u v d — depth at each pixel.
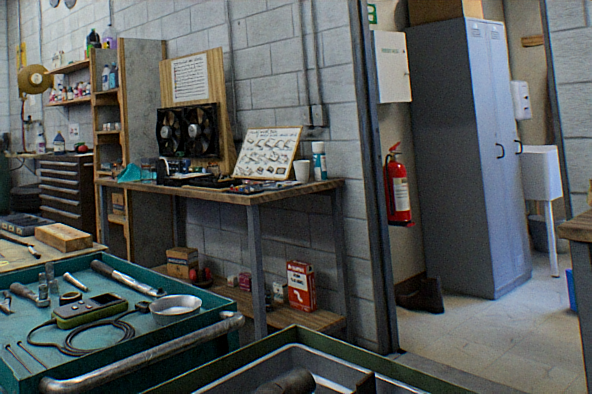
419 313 3.007
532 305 3.017
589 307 1.356
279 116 3.060
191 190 2.576
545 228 4.014
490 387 2.179
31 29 6.586
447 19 3.423
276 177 2.701
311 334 0.866
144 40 3.924
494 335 2.662
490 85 3.395
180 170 3.287
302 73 2.878
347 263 2.665
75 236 1.567
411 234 3.420
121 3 4.649
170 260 3.445
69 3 5.540
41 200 4.881
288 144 2.764
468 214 3.252
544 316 2.854
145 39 3.931
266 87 3.151
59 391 0.729
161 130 3.619
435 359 2.450
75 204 4.136
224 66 3.474
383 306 2.542
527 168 3.588
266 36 3.152
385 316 2.544
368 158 2.601
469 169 3.249
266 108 3.153
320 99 2.812
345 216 2.678
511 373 2.280
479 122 3.236
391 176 3.137
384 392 0.695
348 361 0.806
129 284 1.275
